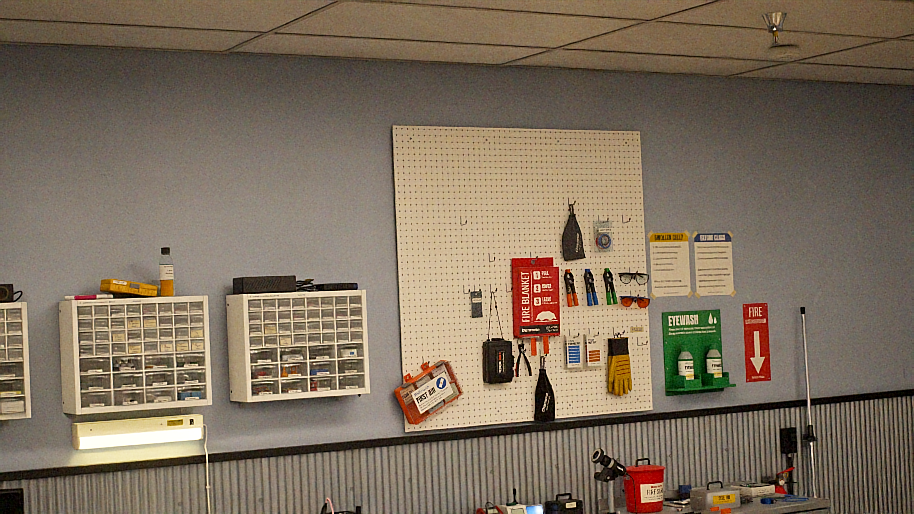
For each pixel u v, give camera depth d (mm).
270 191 5872
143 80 5635
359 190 6063
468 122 6329
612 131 6671
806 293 7224
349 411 5999
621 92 6730
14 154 5385
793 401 7110
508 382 6291
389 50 5936
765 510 6295
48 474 5362
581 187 6576
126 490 5517
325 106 6004
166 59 5683
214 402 5721
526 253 6421
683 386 6726
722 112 7014
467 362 6254
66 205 5471
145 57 5643
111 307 5513
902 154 7586
